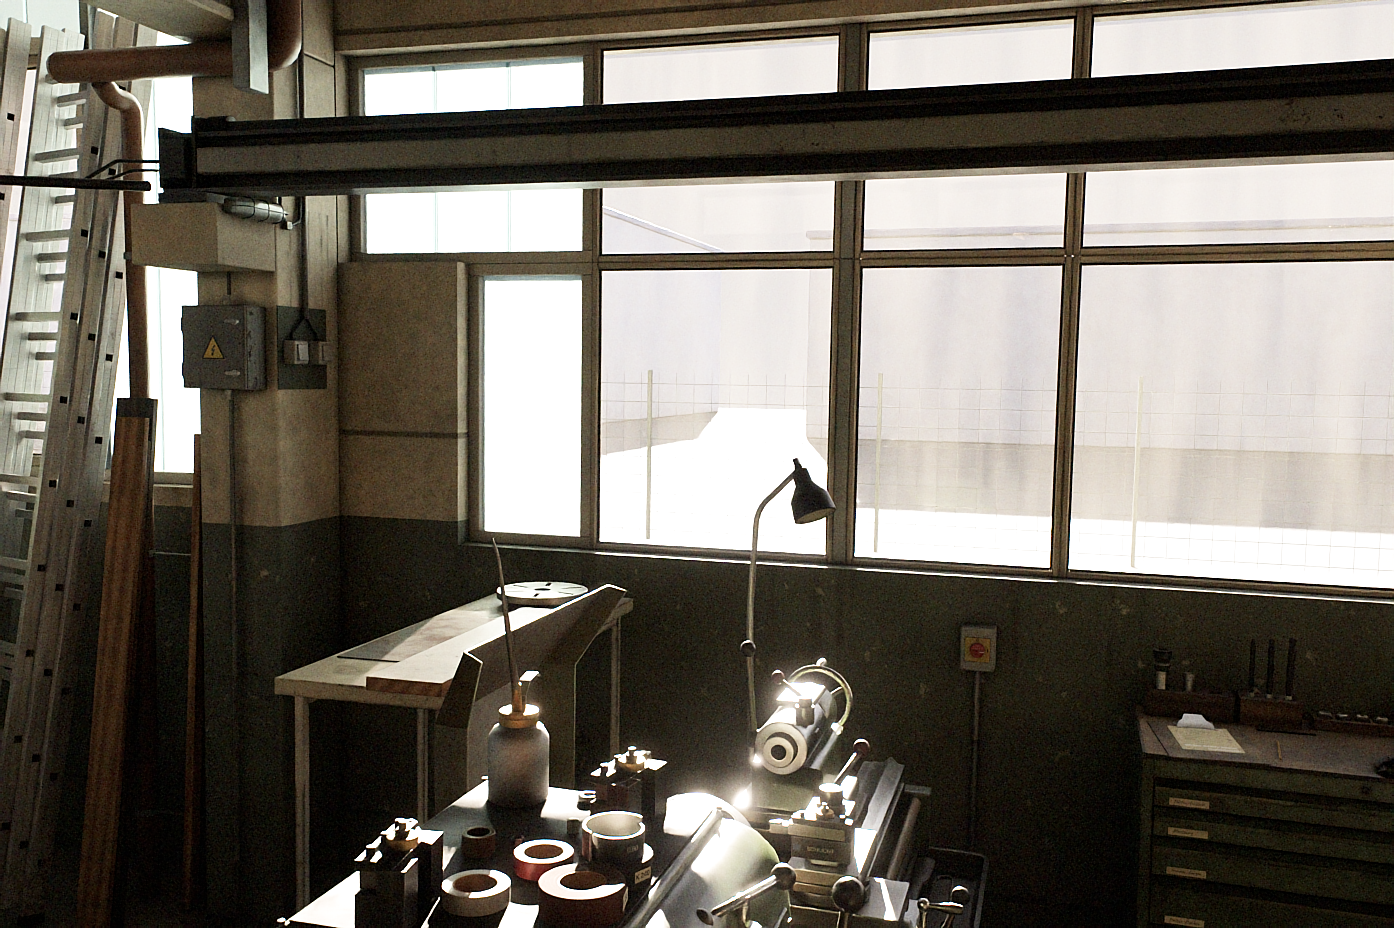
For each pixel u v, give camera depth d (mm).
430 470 4190
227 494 4019
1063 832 3667
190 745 4153
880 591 3770
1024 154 3024
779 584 3862
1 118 4337
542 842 1316
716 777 3973
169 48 3839
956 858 3125
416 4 4070
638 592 4003
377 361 4216
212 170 3609
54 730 4106
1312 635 3430
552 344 4131
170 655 4560
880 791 2898
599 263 4034
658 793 1439
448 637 3326
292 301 3990
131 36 4212
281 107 3901
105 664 4060
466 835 1325
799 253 3842
